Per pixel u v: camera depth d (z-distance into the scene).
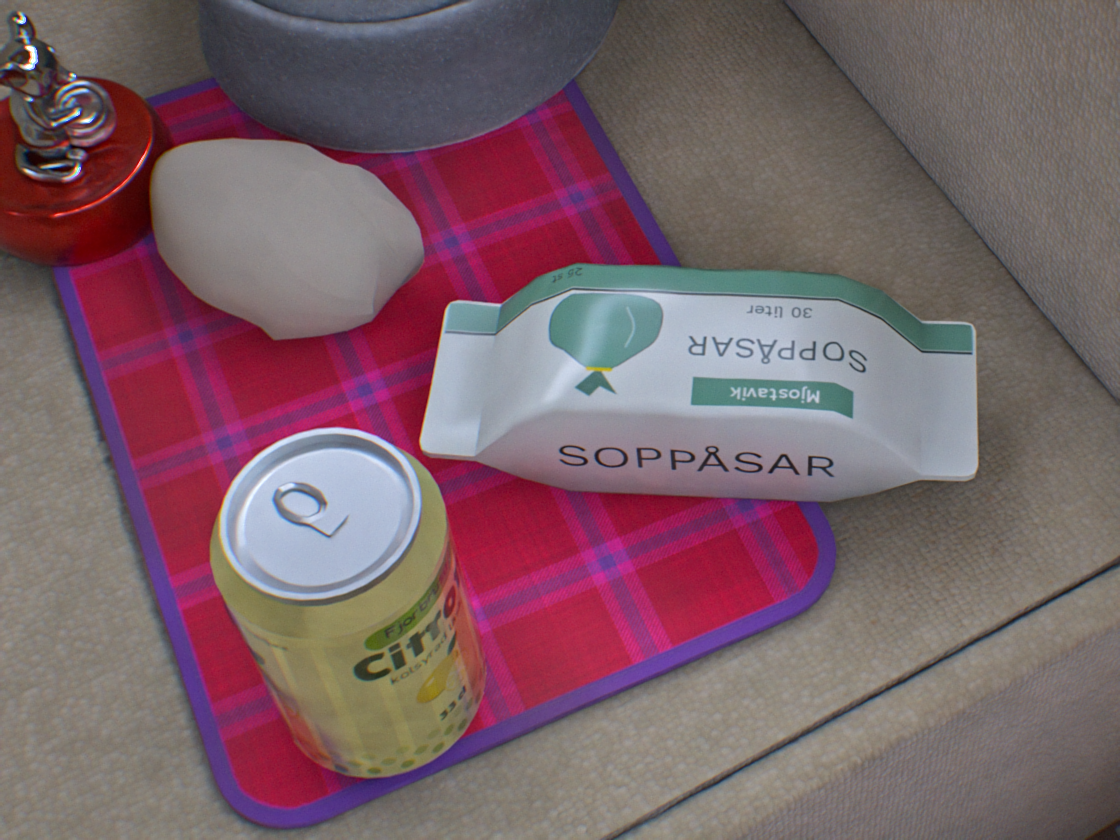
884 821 0.659
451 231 0.730
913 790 0.652
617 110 0.775
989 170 0.699
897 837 0.680
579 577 0.639
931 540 0.653
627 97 0.779
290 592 0.505
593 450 0.634
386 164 0.750
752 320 0.635
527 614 0.630
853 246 0.732
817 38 0.792
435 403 0.650
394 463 0.533
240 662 0.619
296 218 0.667
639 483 0.649
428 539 0.523
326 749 0.570
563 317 0.637
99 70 0.787
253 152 0.690
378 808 0.594
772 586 0.637
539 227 0.731
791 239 0.734
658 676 0.622
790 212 0.742
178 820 0.591
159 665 0.623
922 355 0.663
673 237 0.734
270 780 0.595
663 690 0.619
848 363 0.628
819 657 0.626
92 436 0.677
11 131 0.722
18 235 0.700
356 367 0.691
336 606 0.508
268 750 0.601
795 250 0.731
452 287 0.713
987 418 0.684
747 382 0.620
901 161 0.759
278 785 0.594
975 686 0.622
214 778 0.595
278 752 0.600
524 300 0.658
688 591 0.636
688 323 0.634
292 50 0.716
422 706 0.559
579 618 0.630
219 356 0.694
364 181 0.693
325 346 0.696
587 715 0.613
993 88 0.669
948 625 0.634
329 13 0.714
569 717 0.613
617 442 0.629
